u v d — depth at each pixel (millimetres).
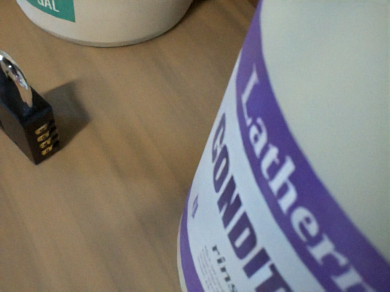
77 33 305
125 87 299
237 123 112
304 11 74
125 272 227
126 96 295
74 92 294
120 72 307
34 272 225
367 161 65
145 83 303
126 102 292
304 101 77
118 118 284
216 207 136
